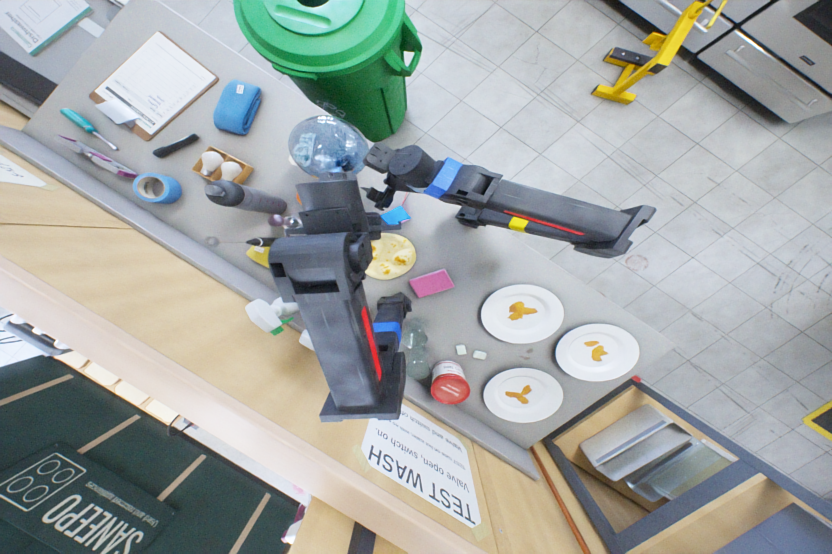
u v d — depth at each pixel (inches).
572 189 59.82
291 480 15.13
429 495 17.46
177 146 26.39
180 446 66.63
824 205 57.90
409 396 25.49
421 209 26.60
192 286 22.36
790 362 62.68
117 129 26.93
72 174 25.63
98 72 26.28
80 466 53.72
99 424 61.41
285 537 20.99
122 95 26.28
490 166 59.98
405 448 19.95
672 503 22.45
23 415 55.68
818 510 17.56
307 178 26.71
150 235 24.55
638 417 31.98
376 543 16.03
